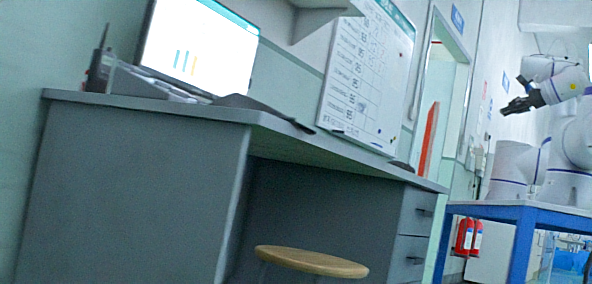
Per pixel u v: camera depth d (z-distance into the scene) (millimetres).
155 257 1084
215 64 1696
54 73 1385
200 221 1043
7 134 1287
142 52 1435
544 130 11064
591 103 1361
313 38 2509
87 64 1474
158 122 1144
